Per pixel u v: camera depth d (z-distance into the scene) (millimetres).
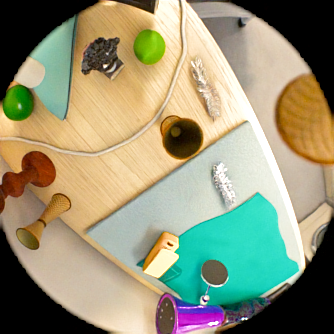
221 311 352
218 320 330
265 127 1138
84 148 272
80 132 262
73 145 269
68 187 297
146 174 295
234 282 411
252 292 447
